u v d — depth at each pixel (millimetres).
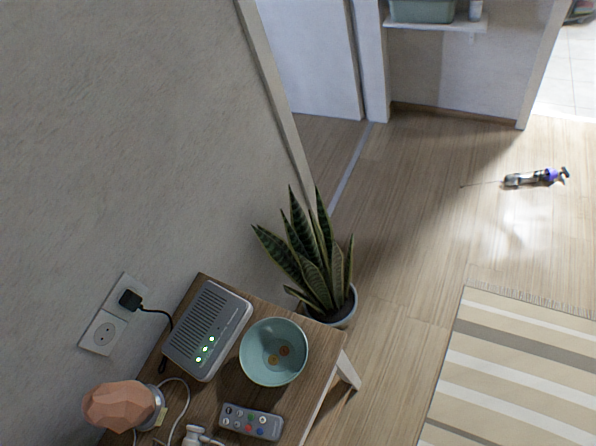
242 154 865
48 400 492
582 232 1352
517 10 1325
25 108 384
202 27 630
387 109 2017
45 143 421
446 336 1273
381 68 1770
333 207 1797
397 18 1468
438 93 1911
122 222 580
